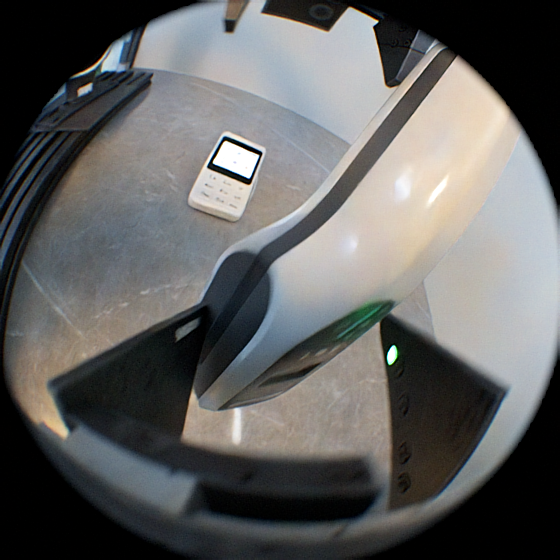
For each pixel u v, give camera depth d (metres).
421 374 0.054
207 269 0.260
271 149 0.426
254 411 0.223
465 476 0.252
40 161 0.133
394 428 0.062
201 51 0.356
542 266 0.232
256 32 0.318
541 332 0.217
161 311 0.216
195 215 0.278
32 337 0.122
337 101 0.549
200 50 0.352
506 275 0.335
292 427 0.236
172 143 0.302
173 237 0.252
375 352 0.354
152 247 0.234
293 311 0.062
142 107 0.298
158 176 0.269
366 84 0.470
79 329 0.160
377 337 0.370
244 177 0.291
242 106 0.458
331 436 0.254
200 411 0.196
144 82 0.291
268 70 0.449
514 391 0.246
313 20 0.089
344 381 0.299
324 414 0.263
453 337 0.455
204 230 0.277
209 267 0.263
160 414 0.054
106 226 0.209
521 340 0.269
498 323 0.341
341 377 0.299
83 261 0.183
